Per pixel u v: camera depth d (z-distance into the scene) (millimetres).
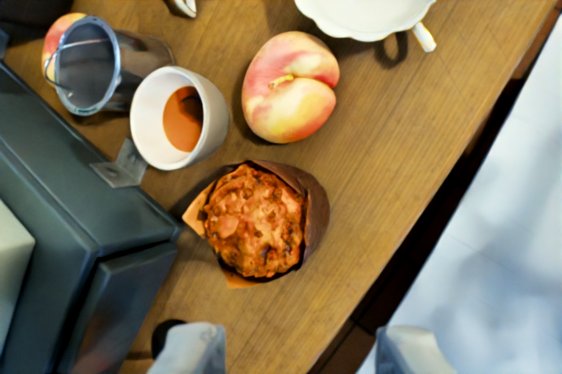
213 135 338
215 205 307
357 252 344
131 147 431
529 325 359
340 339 1352
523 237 357
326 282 358
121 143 440
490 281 371
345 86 338
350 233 346
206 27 387
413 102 317
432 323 396
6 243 319
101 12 440
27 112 440
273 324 382
